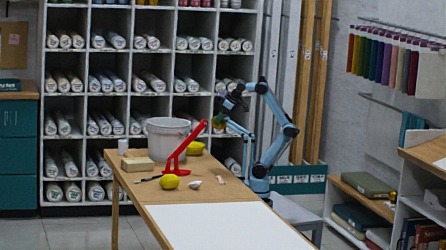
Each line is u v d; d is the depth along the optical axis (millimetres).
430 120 4714
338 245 5218
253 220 3229
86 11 5153
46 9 4985
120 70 5547
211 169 3948
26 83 5434
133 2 5151
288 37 5844
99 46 5171
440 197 4268
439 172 3874
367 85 5526
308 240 3035
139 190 3527
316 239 3893
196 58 5823
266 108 5930
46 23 5542
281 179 6022
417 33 4835
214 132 5566
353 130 5742
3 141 5089
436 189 4273
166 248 2903
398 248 4451
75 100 5660
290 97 5967
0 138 5078
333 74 6050
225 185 3693
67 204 5349
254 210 3357
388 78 4804
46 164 5361
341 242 5278
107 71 5659
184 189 3589
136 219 5480
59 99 5708
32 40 5553
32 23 5522
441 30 4569
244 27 5690
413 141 4302
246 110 3865
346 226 5292
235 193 3580
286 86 5935
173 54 5322
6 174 5164
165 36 5507
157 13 5737
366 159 5552
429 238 4251
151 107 5928
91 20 5638
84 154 5302
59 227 5201
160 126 3955
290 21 5818
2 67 5520
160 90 5370
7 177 5155
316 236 3888
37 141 5421
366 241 5014
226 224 3161
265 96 3861
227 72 5942
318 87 6095
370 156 5495
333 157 6066
